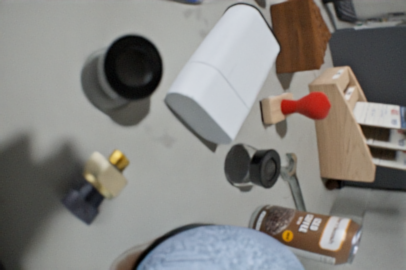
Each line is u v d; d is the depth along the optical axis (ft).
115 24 0.495
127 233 0.524
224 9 0.754
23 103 0.359
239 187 0.817
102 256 0.471
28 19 0.343
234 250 0.407
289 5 0.880
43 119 0.393
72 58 0.431
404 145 0.975
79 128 0.451
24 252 0.331
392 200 1.452
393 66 1.242
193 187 0.672
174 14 0.613
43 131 0.393
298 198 1.113
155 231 0.582
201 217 0.695
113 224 0.500
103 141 0.491
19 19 0.327
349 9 2.233
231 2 0.780
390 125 0.995
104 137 0.493
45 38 0.380
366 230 1.330
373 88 1.433
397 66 1.216
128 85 0.393
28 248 0.341
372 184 1.679
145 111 0.565
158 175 0.592
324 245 0.610
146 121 0.567
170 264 0.395
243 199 0.835
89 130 0.467
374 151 1.224
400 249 0.985
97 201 0.410
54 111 0.410
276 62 0.964
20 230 0.335
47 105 0.398
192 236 0.473
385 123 1.030
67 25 0.412
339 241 0.580
